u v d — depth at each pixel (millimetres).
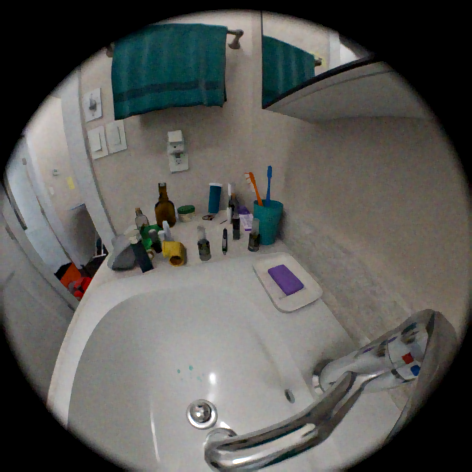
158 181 442
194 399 176
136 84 174
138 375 174
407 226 98
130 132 301
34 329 266
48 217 866
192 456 83
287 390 127
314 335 153
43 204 759
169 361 225
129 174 387
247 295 215
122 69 123
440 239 59
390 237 123
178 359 232
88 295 202
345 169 166
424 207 72
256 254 303
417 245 88
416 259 90
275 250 335
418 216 81
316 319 172
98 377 109
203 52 160
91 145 262
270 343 173
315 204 255
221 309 252
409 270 100
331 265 215
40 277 416
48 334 351
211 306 253
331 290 220
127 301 198
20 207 561
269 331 172
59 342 409
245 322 226
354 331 155
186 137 379
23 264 285
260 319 188
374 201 136
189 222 479
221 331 263
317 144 199
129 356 183
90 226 1709
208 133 391
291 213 317
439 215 56
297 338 153
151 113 288
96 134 247
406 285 104
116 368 148
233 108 351
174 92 226
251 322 211
